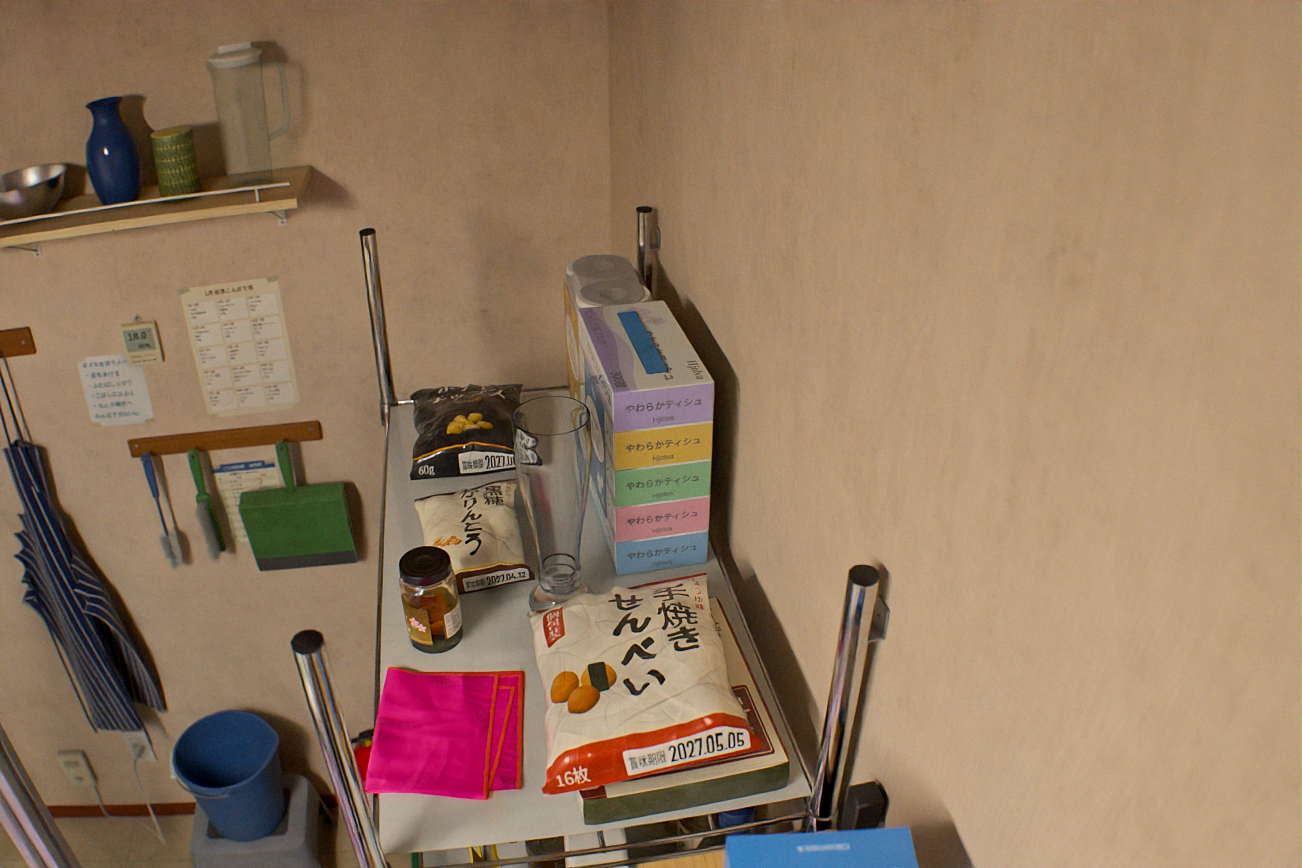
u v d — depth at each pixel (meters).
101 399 1.955
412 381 2.078
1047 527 0.521
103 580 2.168
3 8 1.538
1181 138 0.376
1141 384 0.427
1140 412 0.429
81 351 1.896
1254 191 0.336
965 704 0.633
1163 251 0.400
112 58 1.637
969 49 0.546
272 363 1.997
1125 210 0.424
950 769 0.659
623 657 0.929
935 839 0.687
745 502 1.165
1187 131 0.371
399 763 0.927
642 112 1.553
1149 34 0.384
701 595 1.023
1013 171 0.519
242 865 2.264
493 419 1.390
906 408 0.698
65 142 1.689
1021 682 0.557
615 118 1.814
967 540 0.619
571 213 1.967
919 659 0.705
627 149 1.720
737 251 1.096
